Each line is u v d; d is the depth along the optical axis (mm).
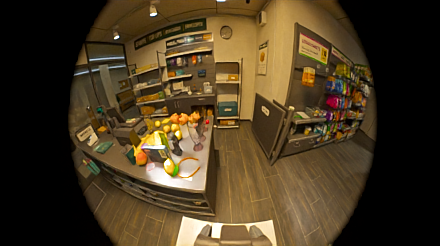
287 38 867
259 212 809
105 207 458
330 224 359
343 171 797
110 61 1113
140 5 610
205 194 424
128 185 596
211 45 1761
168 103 1951
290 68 1060
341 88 759
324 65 922
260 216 766
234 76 1817
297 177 1083
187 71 2015
